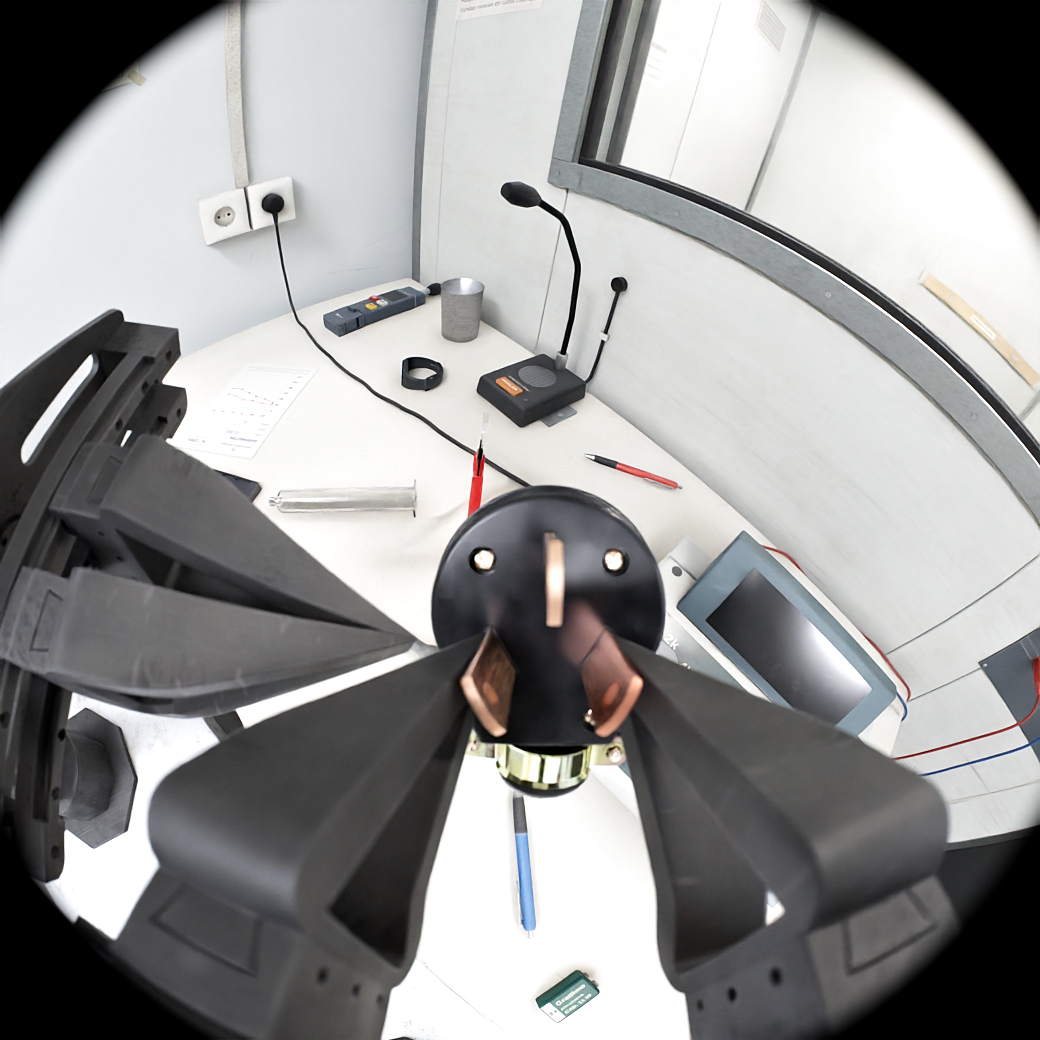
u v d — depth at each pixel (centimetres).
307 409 52.0
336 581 8.5
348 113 47.7
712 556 46.8
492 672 8.1
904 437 30.9
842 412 35.6
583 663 9.8
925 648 36.3
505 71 37.1
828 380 35.3
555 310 60.0
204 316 59.2
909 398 28.7
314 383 55.5
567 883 25.3
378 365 59.6
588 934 22.6
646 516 48.9
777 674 31.1
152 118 25.4
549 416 56.5
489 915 23.1
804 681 29.9
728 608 33.6
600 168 40.7
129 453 6.0
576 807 29.3
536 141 43.0
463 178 56.2
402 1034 22.6
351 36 34.3
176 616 5.6
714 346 44.2
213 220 45.1
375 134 54.5
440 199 63.1
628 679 6.8
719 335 42.9
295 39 29.5
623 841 27.8
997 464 22.3
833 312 30.5
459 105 46.1
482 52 36.4
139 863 27.2
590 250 49.1
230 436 47.2
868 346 29.8
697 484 53.8
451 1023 24.7
